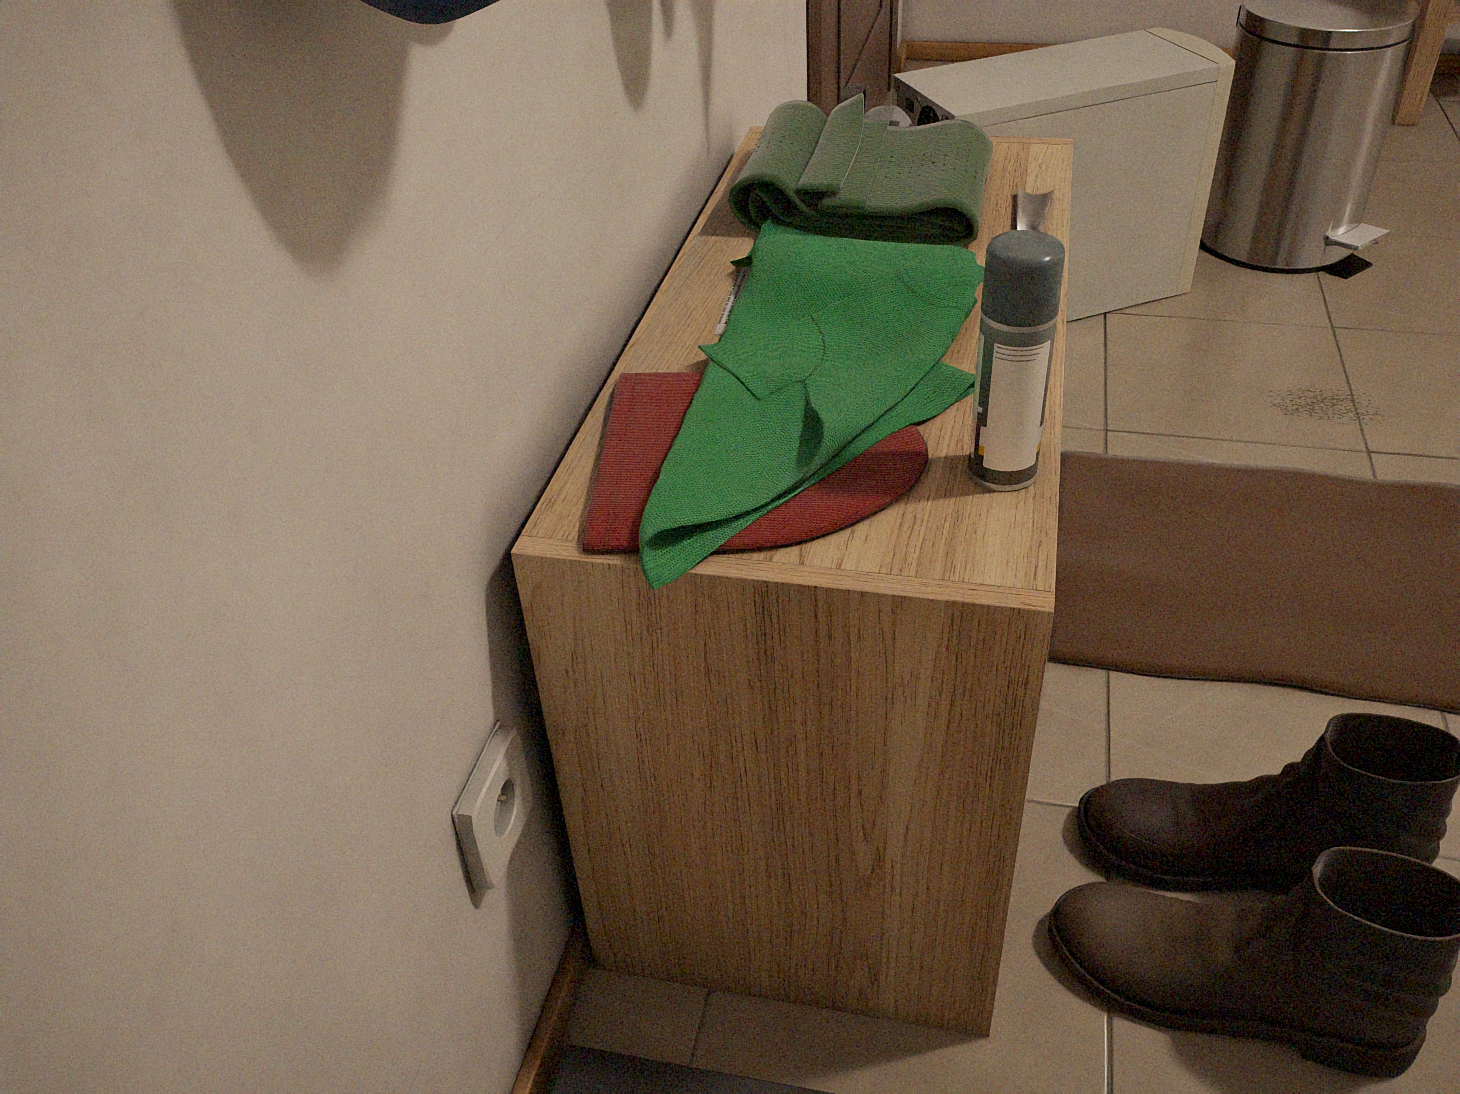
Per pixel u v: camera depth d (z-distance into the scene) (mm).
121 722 485
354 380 631
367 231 629
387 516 681
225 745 554
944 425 897
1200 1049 1020
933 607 758
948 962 982
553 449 923
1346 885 973
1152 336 1901
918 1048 1031
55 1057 468
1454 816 1189
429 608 744
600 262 983
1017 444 810
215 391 521
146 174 467
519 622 891
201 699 534
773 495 809
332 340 607
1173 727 1290
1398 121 2490
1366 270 2034
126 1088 511
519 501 867
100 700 472
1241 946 983
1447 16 2359
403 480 695
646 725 883
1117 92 1730
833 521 805
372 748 691
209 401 518
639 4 1012
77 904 471
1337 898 979
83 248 440
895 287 1000
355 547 650
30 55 408
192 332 503
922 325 974
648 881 1000
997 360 777
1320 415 1718
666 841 962
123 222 458
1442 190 2255
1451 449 1644
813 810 902
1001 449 814
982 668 781
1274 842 1093
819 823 909
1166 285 1971
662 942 1051
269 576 575
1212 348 1867
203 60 492
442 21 515
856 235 1131
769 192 1132
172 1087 542
